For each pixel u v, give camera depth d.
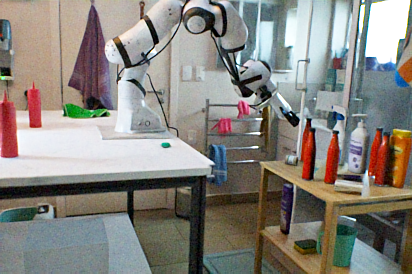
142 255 2.026
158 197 3.273
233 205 3.455
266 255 2.561
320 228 1.841
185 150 1.395
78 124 1.867
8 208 2.910
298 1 3.276
